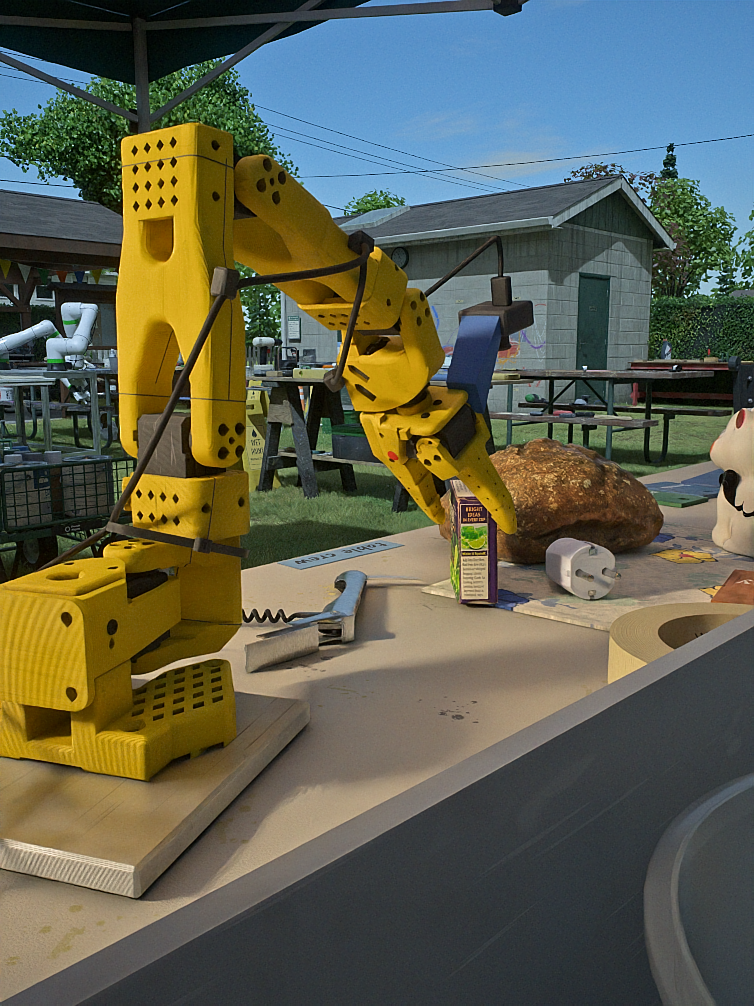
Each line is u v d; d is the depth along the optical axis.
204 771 0.330
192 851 0.298
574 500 0.681
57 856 0.277
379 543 0.774
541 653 0.492
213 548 0.380
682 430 9.988
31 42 2.760
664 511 0.927
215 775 0.327
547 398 12.400
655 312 14.413
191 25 2.782
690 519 0.883
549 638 0.518
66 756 0.330
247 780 0.339
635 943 0.132
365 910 0.091
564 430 10.070
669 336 14.321
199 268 0.360
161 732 0.327
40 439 9.232
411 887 0.096
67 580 0.328
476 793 0.104
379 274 0.460
